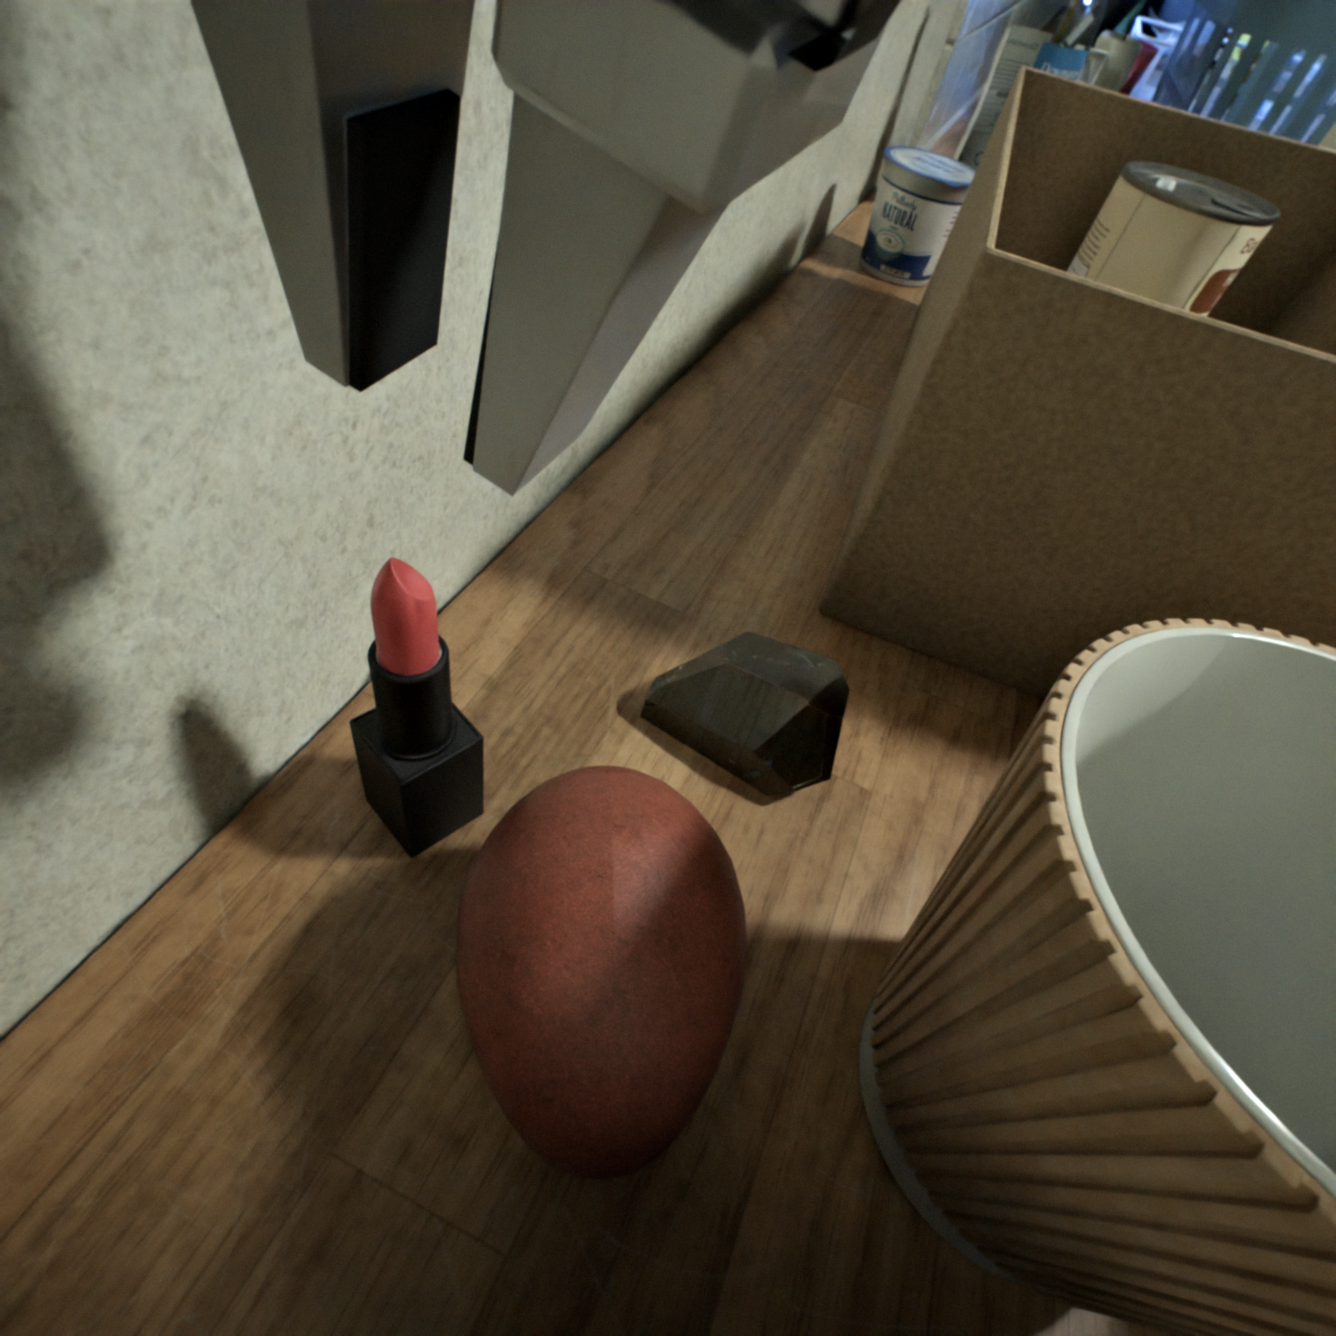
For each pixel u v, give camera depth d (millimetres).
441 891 189
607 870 136
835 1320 148
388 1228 144
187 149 115
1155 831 164
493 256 198
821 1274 152
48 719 134
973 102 1056
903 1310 151
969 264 210
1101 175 434
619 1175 133
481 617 251
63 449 117
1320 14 663
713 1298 146
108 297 114
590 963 129
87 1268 134
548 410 84
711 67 50
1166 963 177
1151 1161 88
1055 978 97
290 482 165
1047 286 189
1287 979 157
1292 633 228
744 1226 155
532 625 253
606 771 160
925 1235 160
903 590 263
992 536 239
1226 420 196
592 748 225
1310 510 204
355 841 193
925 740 253
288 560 175
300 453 164
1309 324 417
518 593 261
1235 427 196
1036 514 229
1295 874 152
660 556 288
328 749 208
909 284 529
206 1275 136
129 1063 153
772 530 313
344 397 169
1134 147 422
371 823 197
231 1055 157
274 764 204
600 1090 126
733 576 289
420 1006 170
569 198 65
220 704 174
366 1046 163
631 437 338
